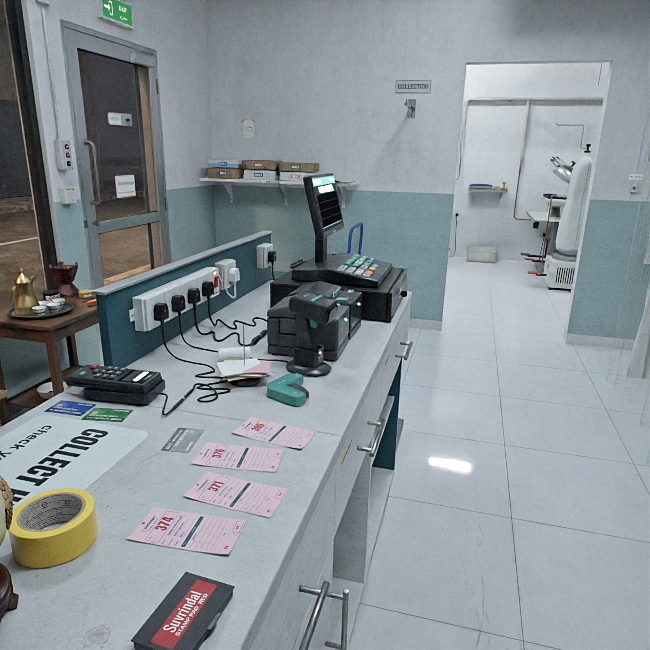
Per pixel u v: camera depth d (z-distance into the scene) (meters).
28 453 0.949
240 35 4.307
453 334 4.503
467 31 3.882
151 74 3.703
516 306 5.387
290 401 1.146
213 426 1.057
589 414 3.148
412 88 4.087
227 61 4.395
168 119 3.959
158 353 1.428
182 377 1.281
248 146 4.561
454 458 2.660
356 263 1.903
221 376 1.213
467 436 2.872
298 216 4.629
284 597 0.748
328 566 1.036
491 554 2.024
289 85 4.323
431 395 3.352
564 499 2.360
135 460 0.936
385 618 1.735
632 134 3.804
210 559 0.713
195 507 0.816
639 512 2.284
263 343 1.519
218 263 1.746
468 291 5.941
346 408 1.143
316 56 4.203
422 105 4.108
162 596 0.652
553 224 6.871
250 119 4.488
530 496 2.375
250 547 0.736
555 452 2.734
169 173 4.045
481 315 5.057
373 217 4.461
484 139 7.417
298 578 0.815
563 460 2.664
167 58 3.869
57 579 0.675
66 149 2.940
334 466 0.996
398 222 4.419
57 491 0.767
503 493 2.392
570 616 1.758
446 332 4.550
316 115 4.337
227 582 0.676
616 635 1.692
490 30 3.843
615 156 3.872
